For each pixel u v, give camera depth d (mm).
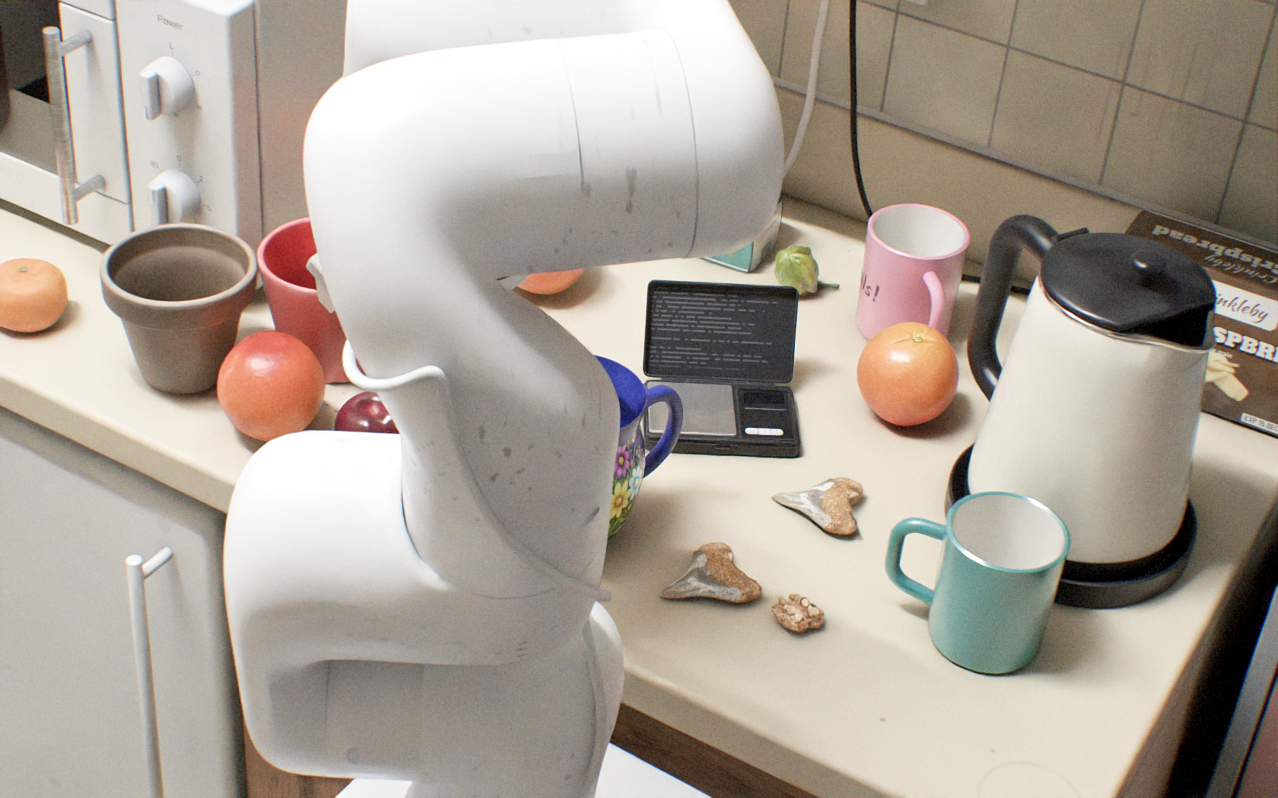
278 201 1642
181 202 1596
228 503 1509
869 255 1654
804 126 1737
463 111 717
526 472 755
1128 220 1701
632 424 1388
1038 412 1405
